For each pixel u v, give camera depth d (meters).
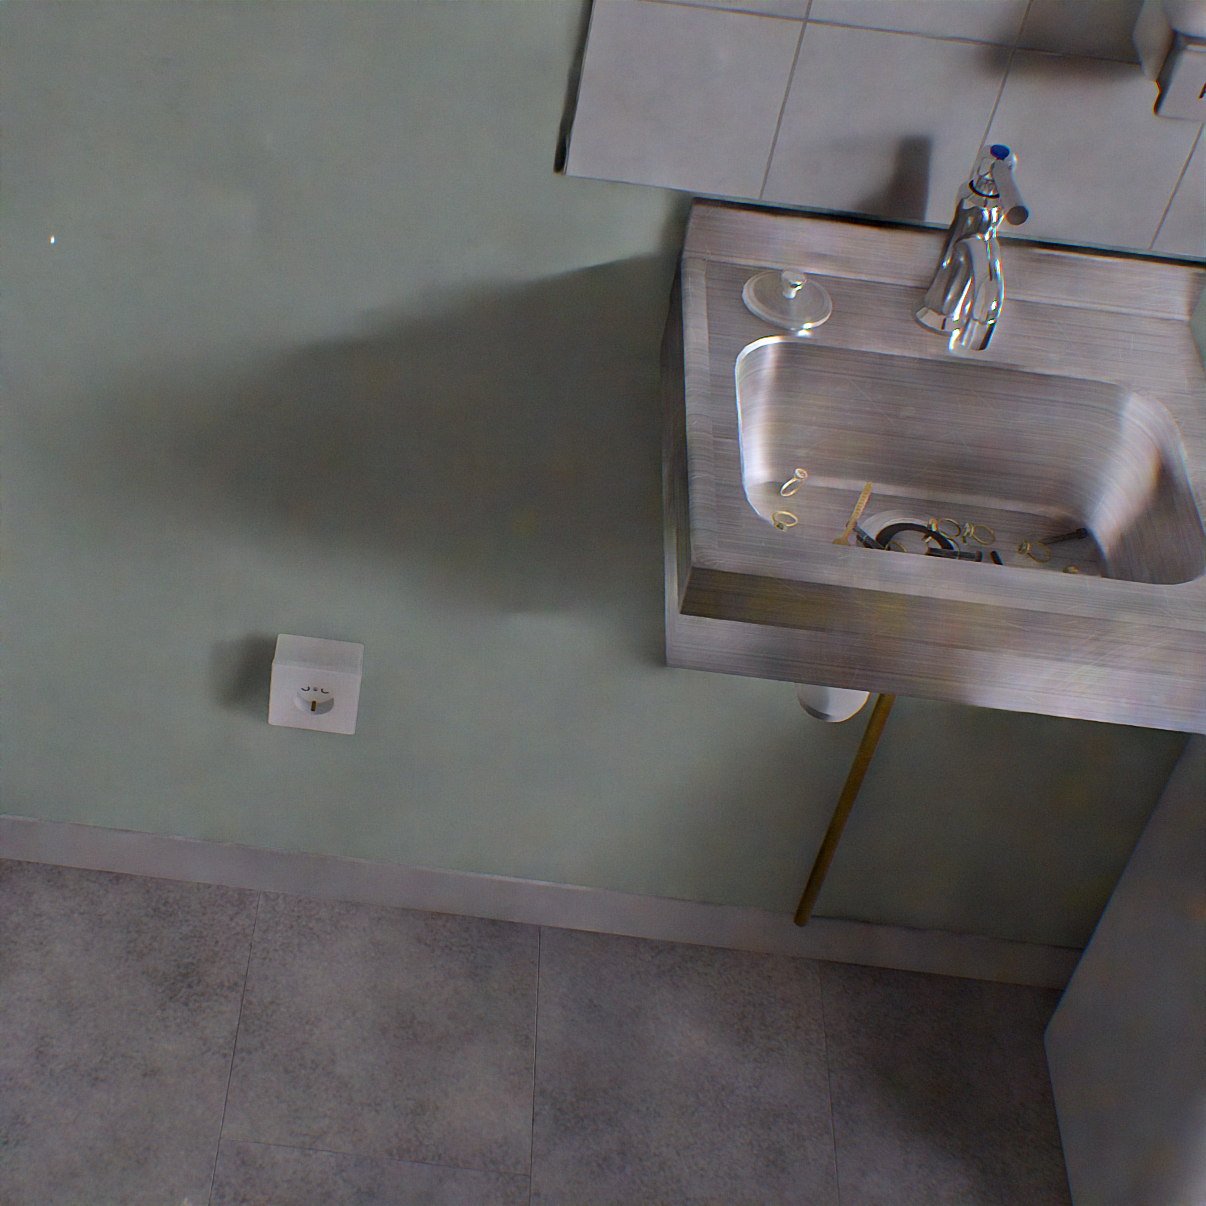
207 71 1.485
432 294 1.608
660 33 1.428
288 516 1.786
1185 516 1.409
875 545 1.508
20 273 1.625
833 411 1.523
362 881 2.131
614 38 1.433
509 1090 2.011
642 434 1.690
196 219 1.576
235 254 1.596
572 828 2.053
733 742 1.945
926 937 2.122
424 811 2.052
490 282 1.595
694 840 2.051
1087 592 1.315
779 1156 1.987
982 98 1.443
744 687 1.891
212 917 2.125
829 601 1.311
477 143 1.509
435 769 2.006
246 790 2.051
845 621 1.322
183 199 1.564
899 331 1.504
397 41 1.456
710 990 2.121
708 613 1.327
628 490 1.734
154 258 1.604
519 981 2.106
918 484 1.558
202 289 1.622
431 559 1.808
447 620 1.860
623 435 1.692
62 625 1.905
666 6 1.413
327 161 1.530
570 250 1.568
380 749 1.992
